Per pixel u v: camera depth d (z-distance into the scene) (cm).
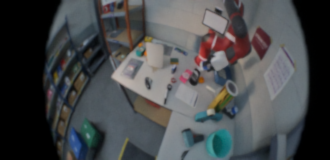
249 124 46.5
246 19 62.3
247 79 65.1
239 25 29.6
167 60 100.3
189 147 54.0
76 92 110.9
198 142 56.5
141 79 80.5
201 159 49.1
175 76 88.6
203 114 58.0
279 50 23.5
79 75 115.4
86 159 43.6
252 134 39.0
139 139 122.1
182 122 64.2
